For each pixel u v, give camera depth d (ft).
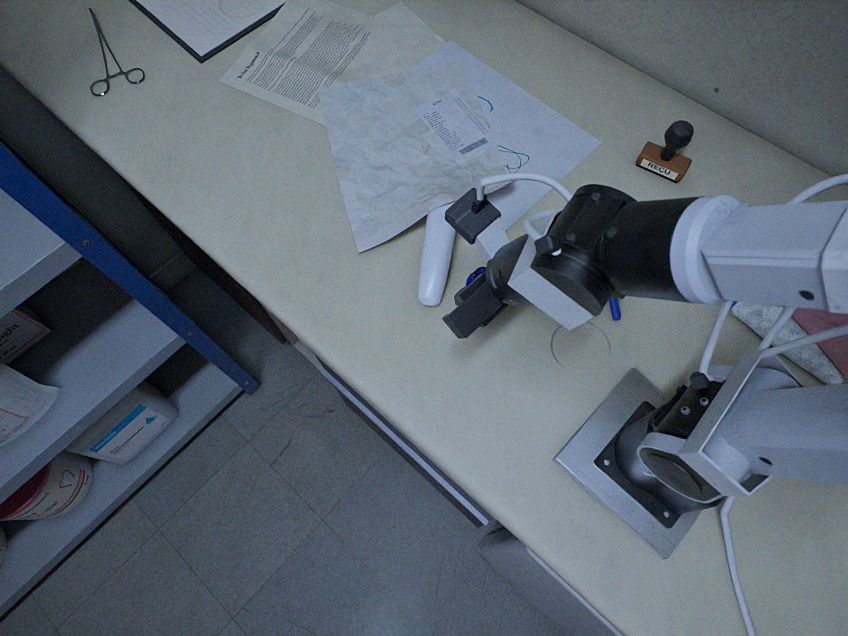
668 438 1.320
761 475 1.224
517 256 1.350
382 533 4.491
